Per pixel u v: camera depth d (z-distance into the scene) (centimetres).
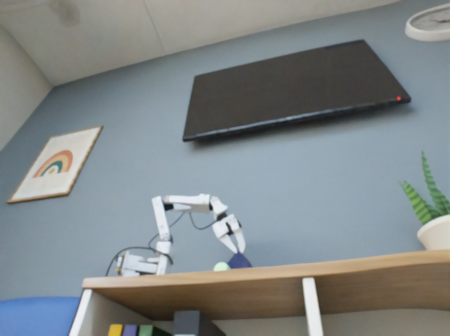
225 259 82.7
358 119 108.4
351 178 90.7
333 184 90.9
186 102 151.2
